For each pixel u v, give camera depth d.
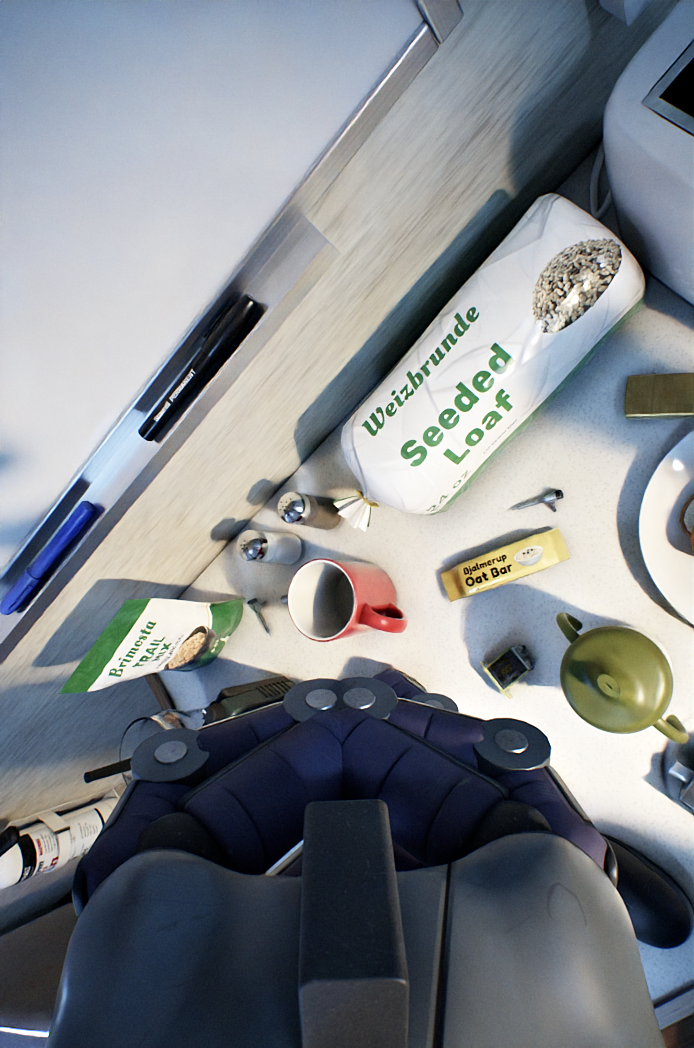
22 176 0.342
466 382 0.547
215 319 0.491
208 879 0.120
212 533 0.774
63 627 0.741
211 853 0.134
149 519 0.676
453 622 0.665
